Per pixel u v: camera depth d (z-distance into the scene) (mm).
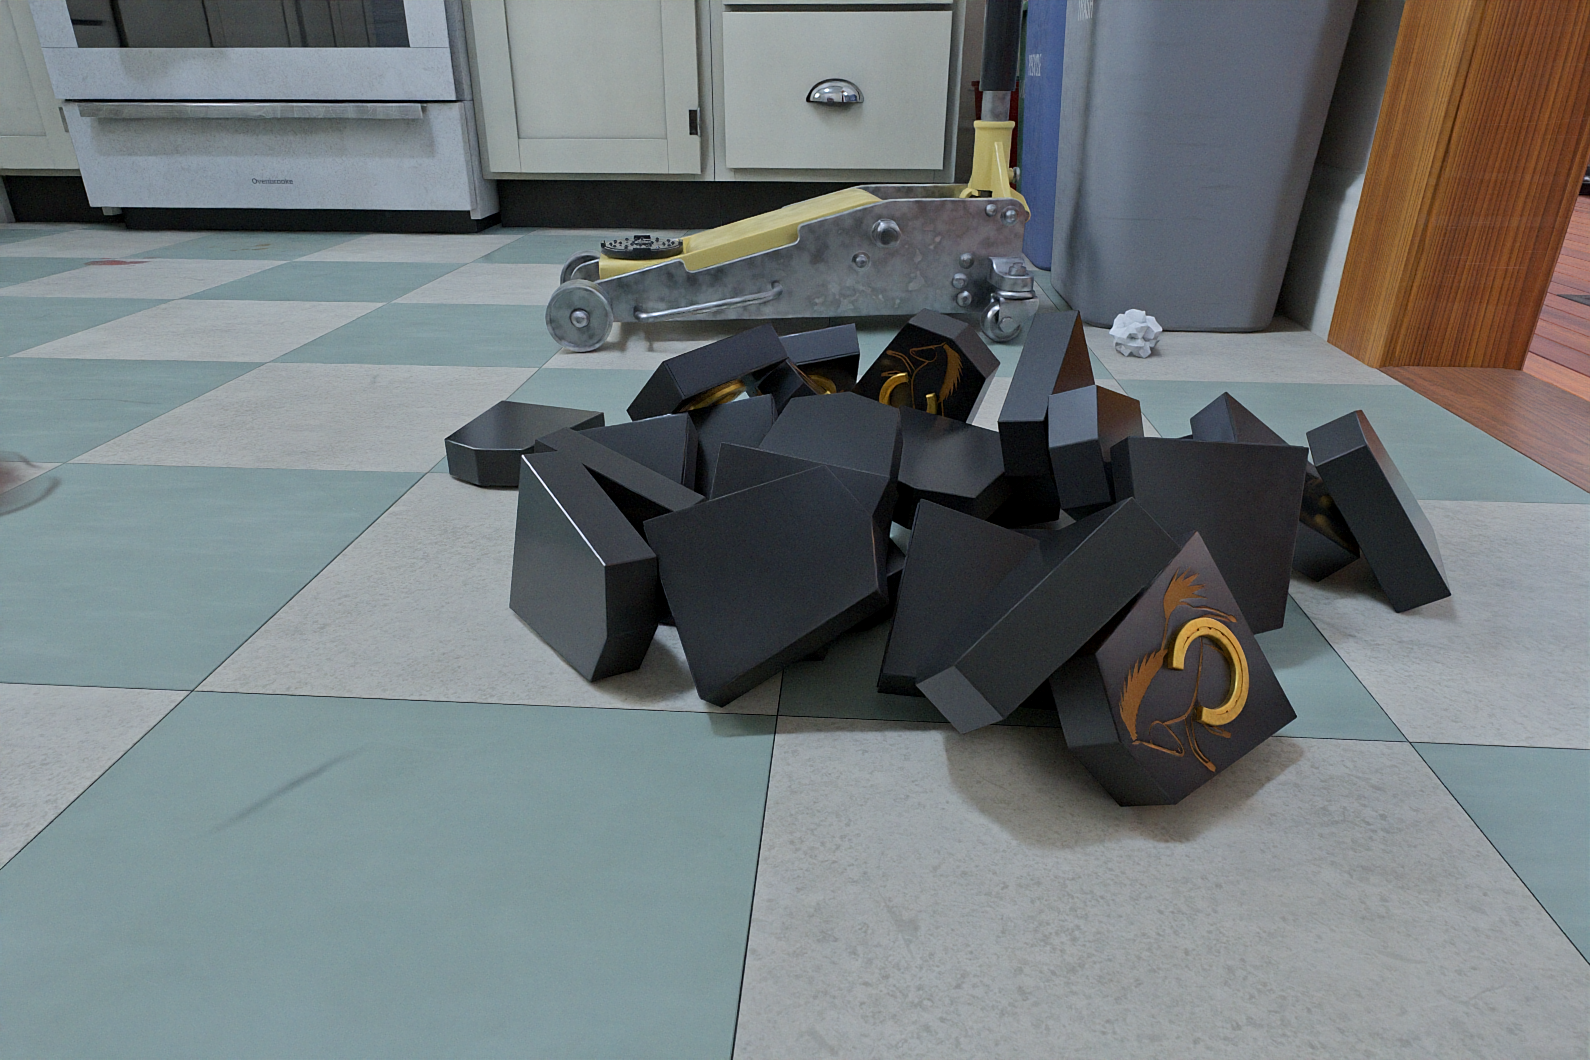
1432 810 430
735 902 383
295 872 397
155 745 471
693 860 403
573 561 508
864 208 1131
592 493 529
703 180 1872
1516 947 363
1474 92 944
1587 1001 342
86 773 452
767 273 1147
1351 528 587
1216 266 1170
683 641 484
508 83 1806
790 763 459
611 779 449
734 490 540
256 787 444
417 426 891
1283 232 1151
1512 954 360
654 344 1156
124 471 791
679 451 637
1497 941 366
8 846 410
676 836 416
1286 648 551
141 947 363
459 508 725
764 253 1137
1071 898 385
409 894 386
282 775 451
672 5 1735
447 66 1747
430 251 1741
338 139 1821
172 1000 342
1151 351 1129
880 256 1156
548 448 565
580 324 1101
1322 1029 332
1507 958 359
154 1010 339
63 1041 328
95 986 348
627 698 506
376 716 492
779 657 477
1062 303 1360
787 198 1947
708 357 684
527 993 345
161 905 381
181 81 1788
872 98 1774
